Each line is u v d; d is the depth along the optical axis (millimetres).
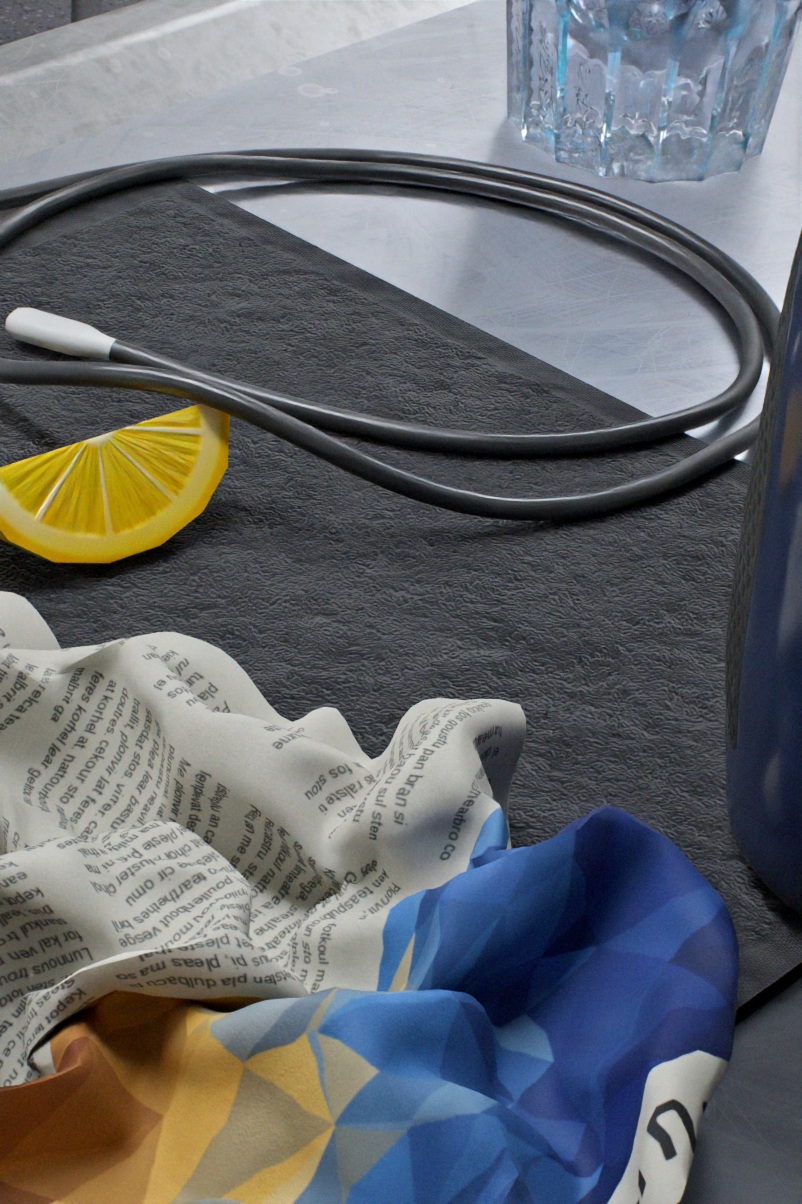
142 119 763
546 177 744
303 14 811
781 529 483
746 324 690
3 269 682
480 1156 443
